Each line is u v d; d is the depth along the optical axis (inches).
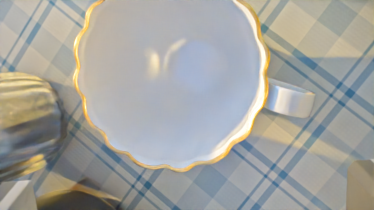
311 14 11.19
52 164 13.31
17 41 13.28
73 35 12.82
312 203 11.55
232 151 11.95
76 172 13.14
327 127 11.31
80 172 13.11
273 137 11.66
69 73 12.94
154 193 12.59
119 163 12.78
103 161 12.90
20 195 4.87
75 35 12.81
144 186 12.65
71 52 12.88
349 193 5.13
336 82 11.17
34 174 13.49
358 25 10.95
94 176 13.00
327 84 11.23
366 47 10.94
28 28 13.16
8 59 13.40
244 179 11.93
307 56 11.29
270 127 11.66
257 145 11.78
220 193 12.12
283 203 11.73
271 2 11.41
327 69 11.20
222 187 12.10
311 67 11.29
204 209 12.27
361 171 4.89
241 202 12.00
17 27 13.24
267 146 11.72
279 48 11.45
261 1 11.47
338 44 11.09
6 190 4.95
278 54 11.46
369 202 4.54
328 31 11.13
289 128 11.54
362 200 4.73
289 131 11.55
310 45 11.26
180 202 12.42
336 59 11.13
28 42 13.19
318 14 11.15
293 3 11.28
